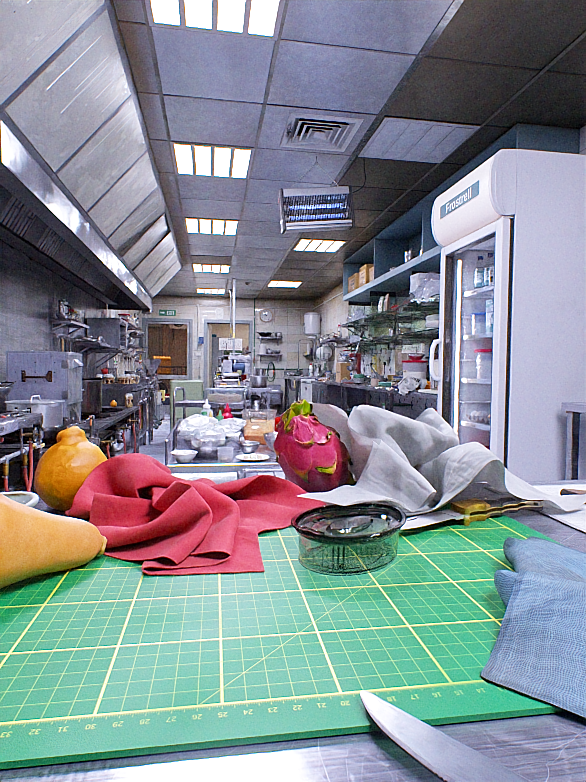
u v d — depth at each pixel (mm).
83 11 2062
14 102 2130
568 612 246
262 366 11475
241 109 3063
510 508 480
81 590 309
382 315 6083
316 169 3972
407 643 253
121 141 3159
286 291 10310
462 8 2186
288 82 2768
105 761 180
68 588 311
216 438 2528
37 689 214
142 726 193
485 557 370
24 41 1928
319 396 7827
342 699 210
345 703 207
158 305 11054
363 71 2655
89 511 441
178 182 4288
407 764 180
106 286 6840
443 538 411
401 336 5561
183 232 5882
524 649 237
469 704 207
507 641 245
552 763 181
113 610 284
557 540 420
